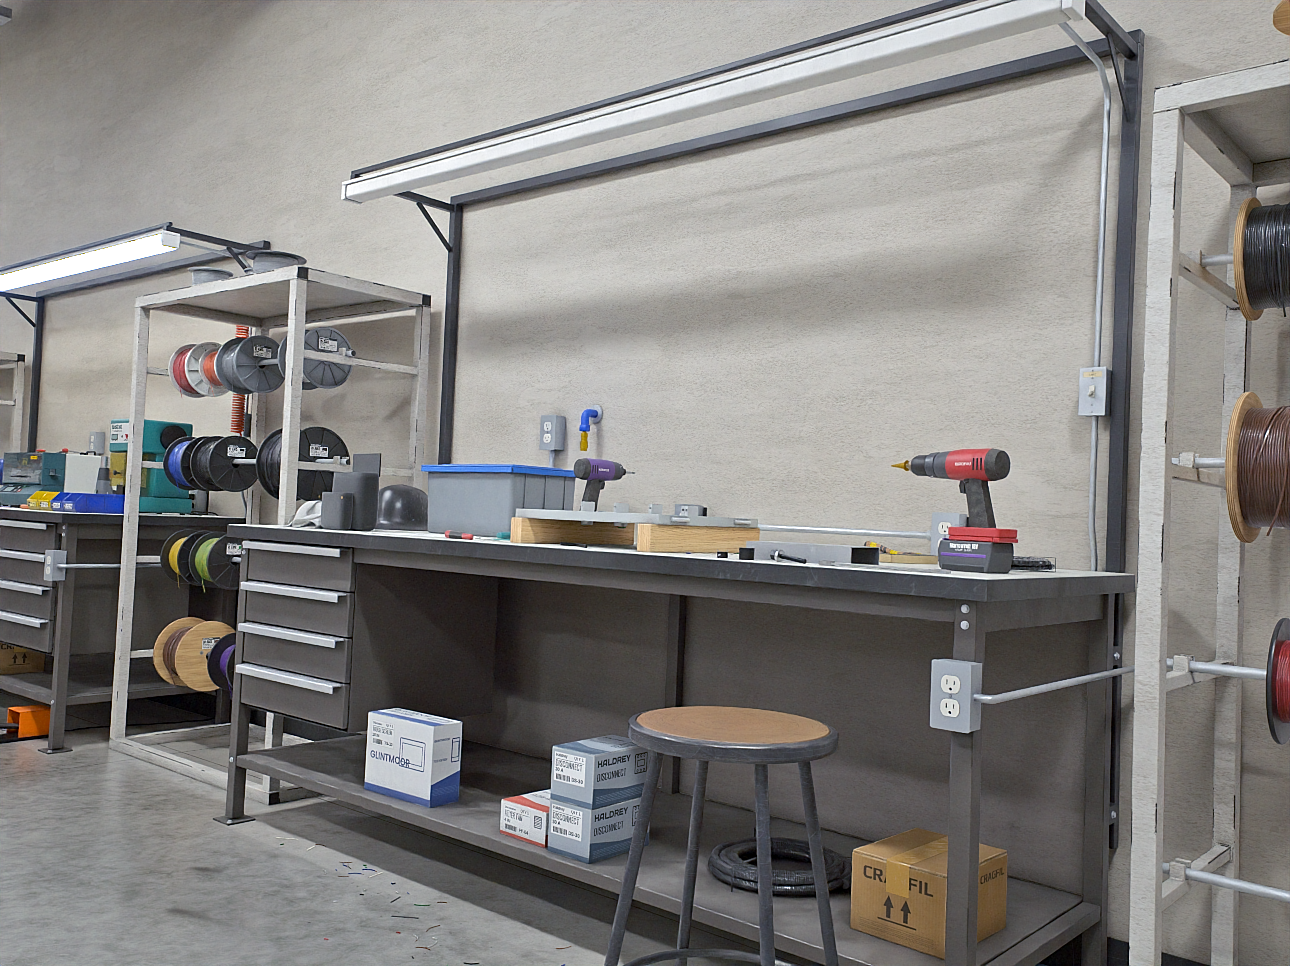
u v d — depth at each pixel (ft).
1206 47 8.032
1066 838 8.086
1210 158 7.067
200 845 10.399
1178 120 6.257
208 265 17.183
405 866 10.003
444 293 13.460
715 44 10.933
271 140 16.173
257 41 16.544
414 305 13.289
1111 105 8.435
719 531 8.609
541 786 10.409
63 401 20.320
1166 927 7.907
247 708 11.264
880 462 9.525
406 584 10.581
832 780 9.343
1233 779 7.412
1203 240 7.970
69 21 20.879
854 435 9.702
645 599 10.772
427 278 13.687
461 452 13.109
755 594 7.245
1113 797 8.052
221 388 14.350
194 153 17.626
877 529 9.511
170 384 17.781
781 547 7.362
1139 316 8.220
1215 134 6.822
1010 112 8.942
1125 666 8.159
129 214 18.981
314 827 11.092
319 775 10.497
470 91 13.325
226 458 13.870
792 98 10.309
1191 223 8.027
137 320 14.320
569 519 8.607
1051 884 8.141
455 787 9.724
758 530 9.009
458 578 11.061
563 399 12.052
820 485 9.899
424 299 13.272
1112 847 8.041
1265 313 7.693
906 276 9.457
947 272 9.217
